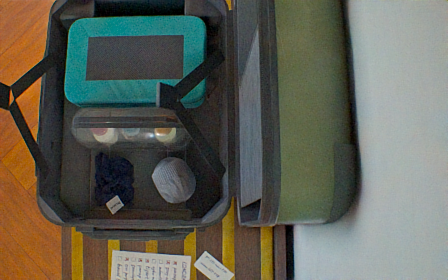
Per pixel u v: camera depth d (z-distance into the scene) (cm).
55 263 139.6
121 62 85.9
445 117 31.4
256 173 58.6
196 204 91.7
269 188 49.2
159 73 85.7
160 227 82.7
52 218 80.9
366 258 48.0
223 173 85.6
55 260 139.7
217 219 82.2
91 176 89.7
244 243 92.3
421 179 35.4
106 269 90.3
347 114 51.4
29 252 139.7
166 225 81.7
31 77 79.9
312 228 73.7
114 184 87.4
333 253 61.1
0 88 71.9
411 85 37.1
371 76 46.7
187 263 90.8
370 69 46.9
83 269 90.1
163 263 90.6
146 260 90.6
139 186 91.8
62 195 90.8
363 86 49.2
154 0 92.3
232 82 86.2
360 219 50.3
